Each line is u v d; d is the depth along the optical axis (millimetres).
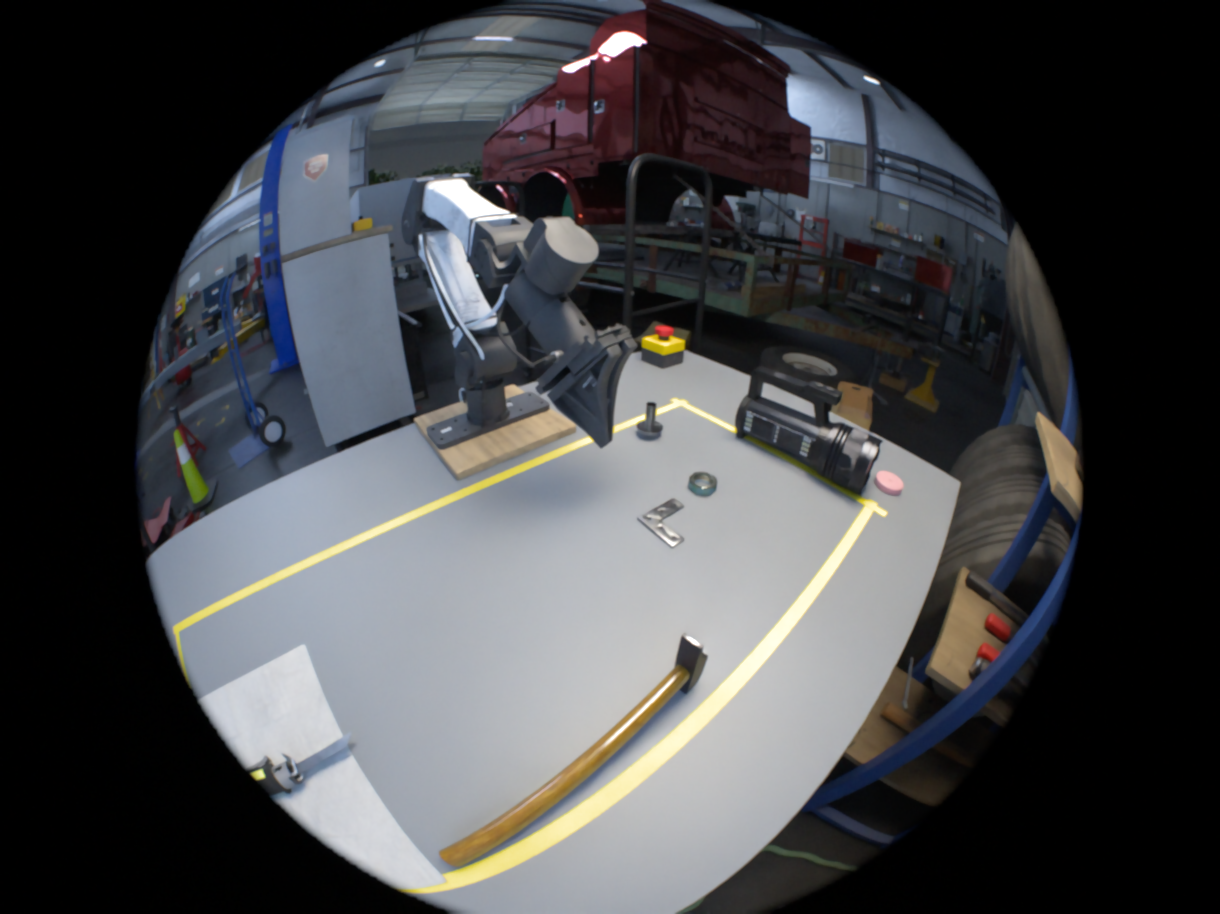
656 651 343
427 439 615
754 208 8053
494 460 567
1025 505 561
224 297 5311
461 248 546
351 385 1618
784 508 505
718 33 1965
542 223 349
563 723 284
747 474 565
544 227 350
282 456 1858
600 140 2589
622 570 423
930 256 5468
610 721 287
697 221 9215
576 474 559
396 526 462
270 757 187
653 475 560
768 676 316
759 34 2919
